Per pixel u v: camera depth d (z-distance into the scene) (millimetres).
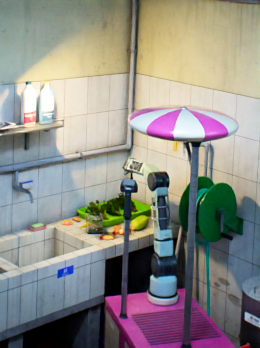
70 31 5190
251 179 4888
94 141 5462
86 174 5453
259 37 4769
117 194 5690
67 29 5170
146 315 4458
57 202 5306
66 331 5083
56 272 4634
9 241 4965
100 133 5491
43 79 5090
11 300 4432
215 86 5059
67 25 5166
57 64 5152
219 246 5129
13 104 4944
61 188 5313
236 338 5083
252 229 4914
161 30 5384
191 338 4228
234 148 4970
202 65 5128
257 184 4856
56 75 5159
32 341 5326
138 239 5082
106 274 5724
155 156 5510
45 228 5162
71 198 5388
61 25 5131
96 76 5392
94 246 4894
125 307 4415
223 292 5135
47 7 5033
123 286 4394
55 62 5139
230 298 5094
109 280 5753
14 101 4946
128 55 5587
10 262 4994
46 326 5243
